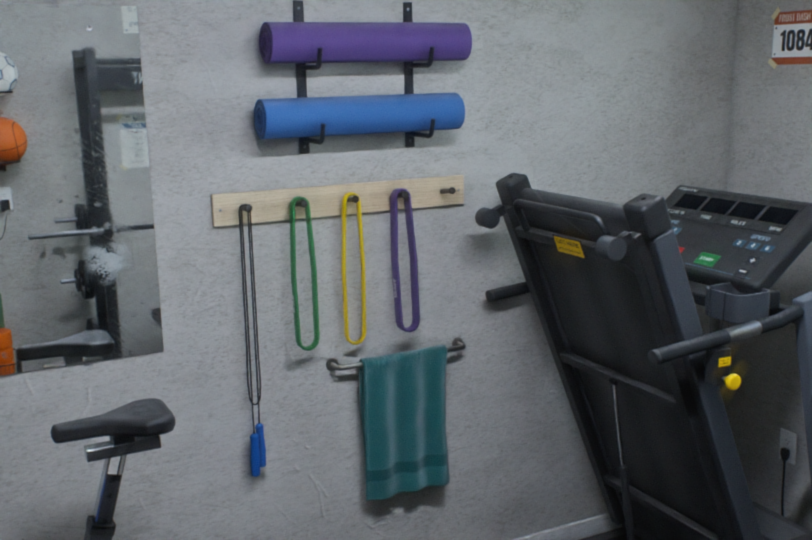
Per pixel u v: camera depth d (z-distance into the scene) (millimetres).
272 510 2928
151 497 2744
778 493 3494
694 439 2646
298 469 2943
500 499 3324
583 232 2688
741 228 2874
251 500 2889
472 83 2975
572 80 3144
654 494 3114
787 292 3350
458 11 2908
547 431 3365
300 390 2897
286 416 2891
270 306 2803
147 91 2534
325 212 2811
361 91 2811
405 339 3033
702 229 2982
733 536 2781
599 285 2756
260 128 2617
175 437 2743
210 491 2823
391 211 2876
